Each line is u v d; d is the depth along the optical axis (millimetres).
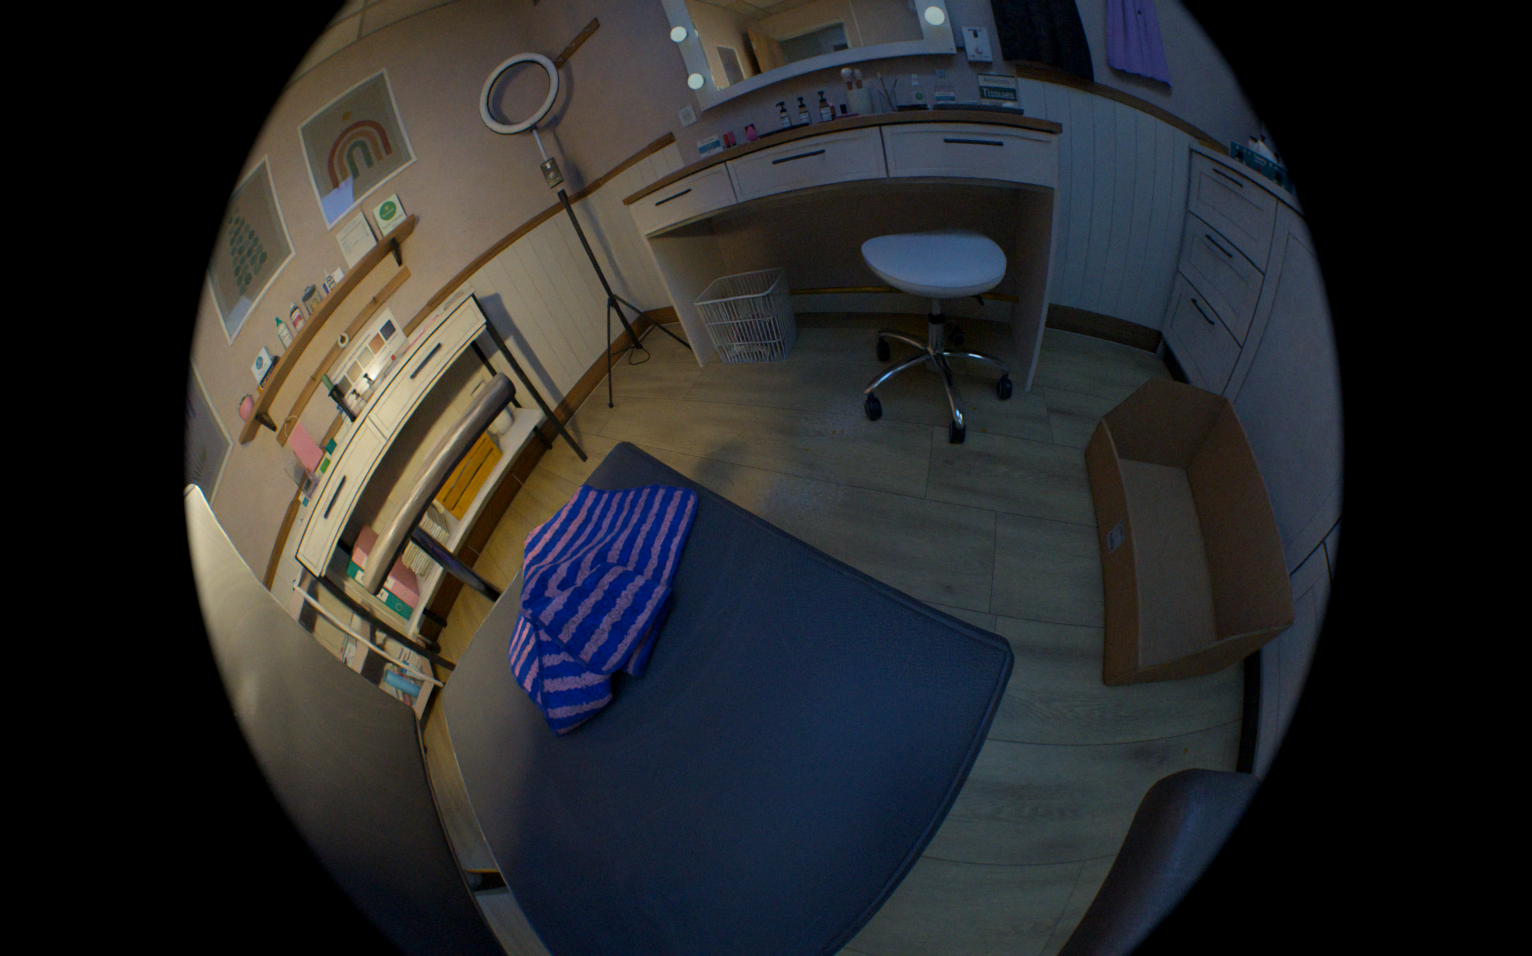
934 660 171
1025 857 215
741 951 69
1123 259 631
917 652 178
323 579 327
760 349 1351
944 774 126
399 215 576
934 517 766
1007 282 1015
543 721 203
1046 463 724
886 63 646
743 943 74
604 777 168
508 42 615
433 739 618
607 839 133
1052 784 292
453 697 225
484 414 284
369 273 559
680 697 201
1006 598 580
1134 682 298
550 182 974
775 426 1139
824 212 1181
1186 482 441
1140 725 240
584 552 275
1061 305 928
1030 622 525
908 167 618
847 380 1176
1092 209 609
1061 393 832
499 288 1173
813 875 104
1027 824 264
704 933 80
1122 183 459
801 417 1128
